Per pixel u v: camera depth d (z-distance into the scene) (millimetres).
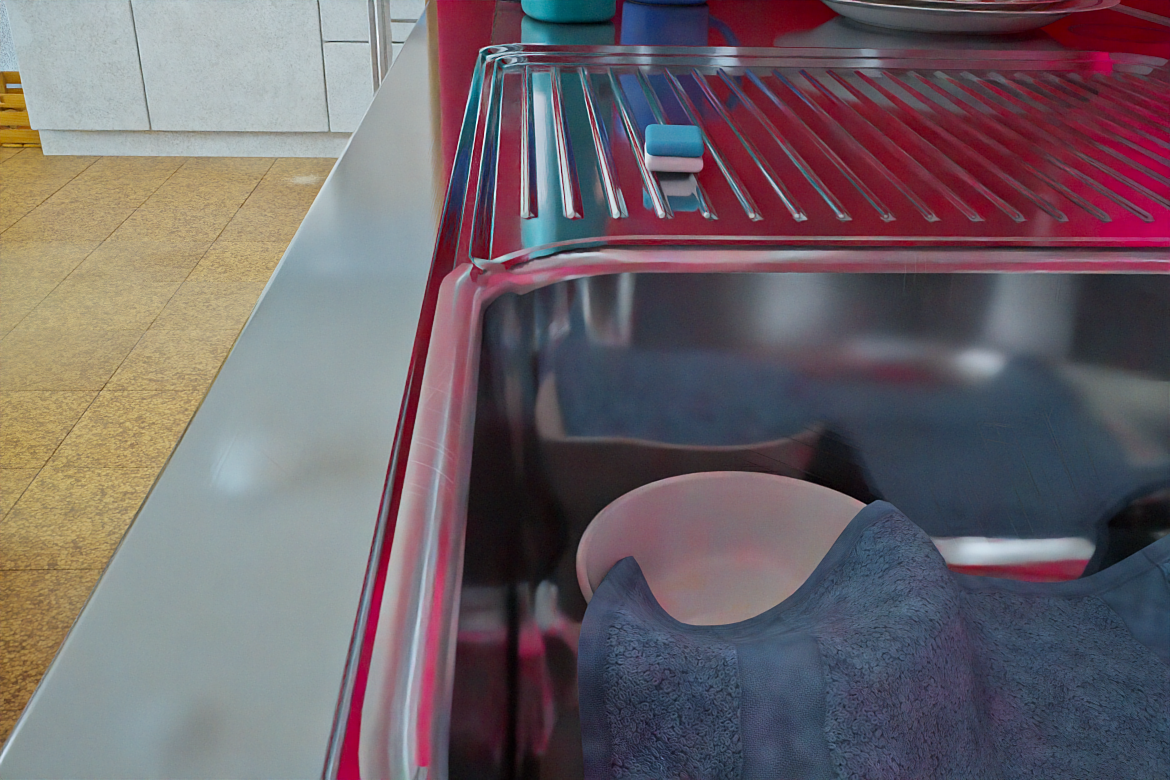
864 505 405
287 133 3732
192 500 224
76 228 3055
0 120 3751
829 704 309
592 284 401
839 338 418
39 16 3461
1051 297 416
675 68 712
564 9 797
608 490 437
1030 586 445
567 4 795
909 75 709
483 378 333
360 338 298
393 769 166
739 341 416
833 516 413
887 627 333
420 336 301
